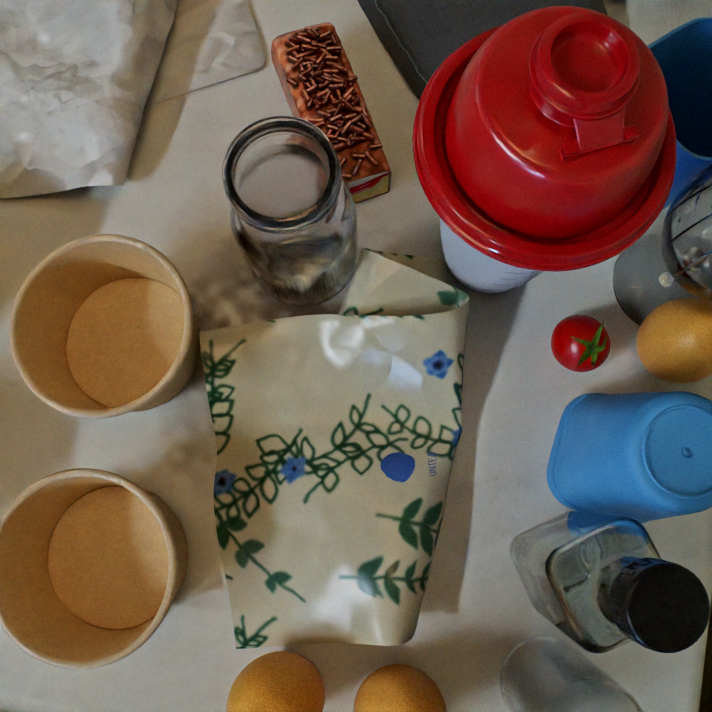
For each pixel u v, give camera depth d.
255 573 0.373
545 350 0.405
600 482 0.328
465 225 0.264
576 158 0.233
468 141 0.248
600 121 0.224
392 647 0.376
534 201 0.245
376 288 0.381
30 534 0.359
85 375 0.395
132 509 0.382
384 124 0.430
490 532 0.387
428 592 0.381
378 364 0.380
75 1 0.419
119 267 0.391
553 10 0.244
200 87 0.432
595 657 0.375
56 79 0.411
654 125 0.236
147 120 0.431
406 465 0.373
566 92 0.217
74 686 0.372
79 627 0.363
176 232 0.418
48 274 0.362
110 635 0.361
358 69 0.437
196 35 0.436
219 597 0.381
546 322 0.408
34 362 0.358
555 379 0.402
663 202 0.271
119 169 0.406
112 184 0.405
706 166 0.326
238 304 0.410
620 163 0.233
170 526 0.356
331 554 0.364
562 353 0.381
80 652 0.333
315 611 0.367
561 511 0.389
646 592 0.240
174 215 0.420
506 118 0.236
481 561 0.384
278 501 0.372
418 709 0.321
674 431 0.297
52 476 0.336
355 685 0.373
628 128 0.228
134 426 0.398
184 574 0.379
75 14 0.419
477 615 0.379
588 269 0.414
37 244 0.417
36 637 0.332
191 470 0.393
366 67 0.437
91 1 0.411
